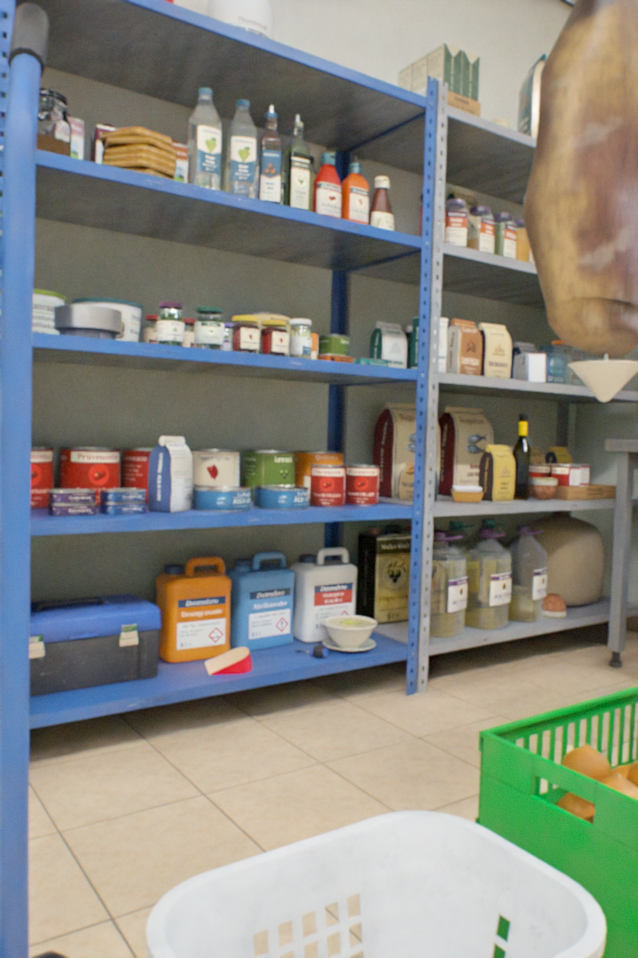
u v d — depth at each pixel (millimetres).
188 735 1875
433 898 981
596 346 958
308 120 2264
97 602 1905
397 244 2153
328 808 1522
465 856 971
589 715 1240
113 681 1818
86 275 2062
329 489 2088
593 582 2824
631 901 888
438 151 2162
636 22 925
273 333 1974
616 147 918
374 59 2569
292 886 900
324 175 2051
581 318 931
